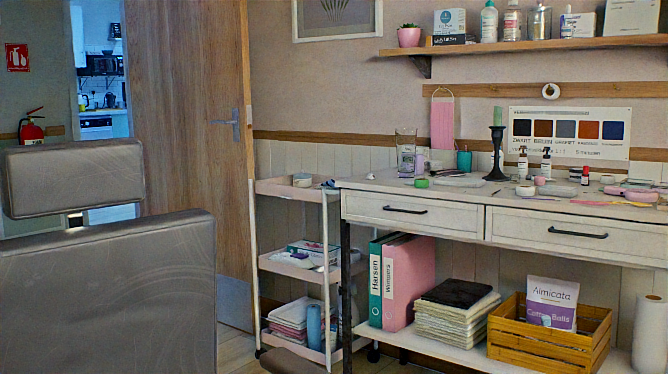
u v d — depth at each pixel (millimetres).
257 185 2405
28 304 879
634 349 1784
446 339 2003
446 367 2393
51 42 4091
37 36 4010
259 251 2978
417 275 2188
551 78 1975
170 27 2858
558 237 1594
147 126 3108
